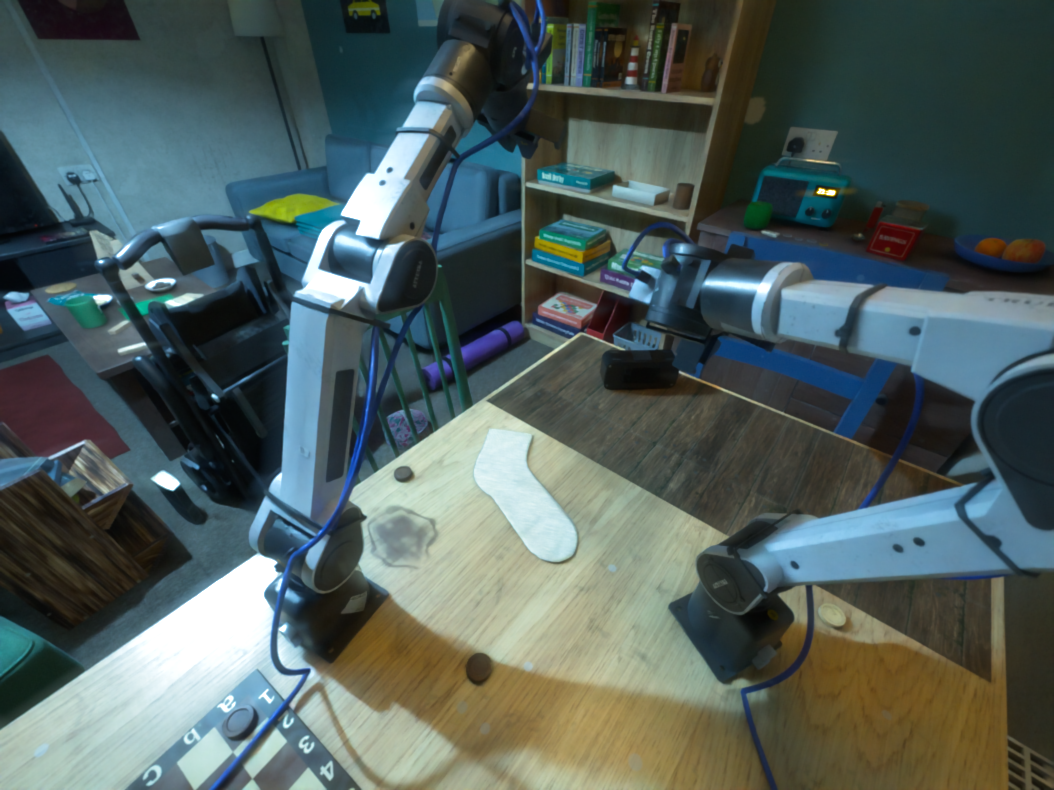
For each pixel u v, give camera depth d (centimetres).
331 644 48.4
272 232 252.8
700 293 36.3
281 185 275.6
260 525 43.2
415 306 41.0
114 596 128.5
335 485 41.9
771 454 72.5
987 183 130.0
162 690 45.2
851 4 129.8
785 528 40.7
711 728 43.4
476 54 40.8
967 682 46.9
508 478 67.2
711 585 43.2
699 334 38.5
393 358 40.9
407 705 44.5
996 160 126.8
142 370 117.1
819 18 135.3
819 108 145.2
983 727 43.8
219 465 148.3
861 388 98.5
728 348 112.3
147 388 183.3
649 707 44.7
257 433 137.5
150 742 41.8
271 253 135.9
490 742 42.2
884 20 127.3
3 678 83.4
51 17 212.3
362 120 288.1
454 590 53.9
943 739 43.0
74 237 220.0
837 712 44.6
